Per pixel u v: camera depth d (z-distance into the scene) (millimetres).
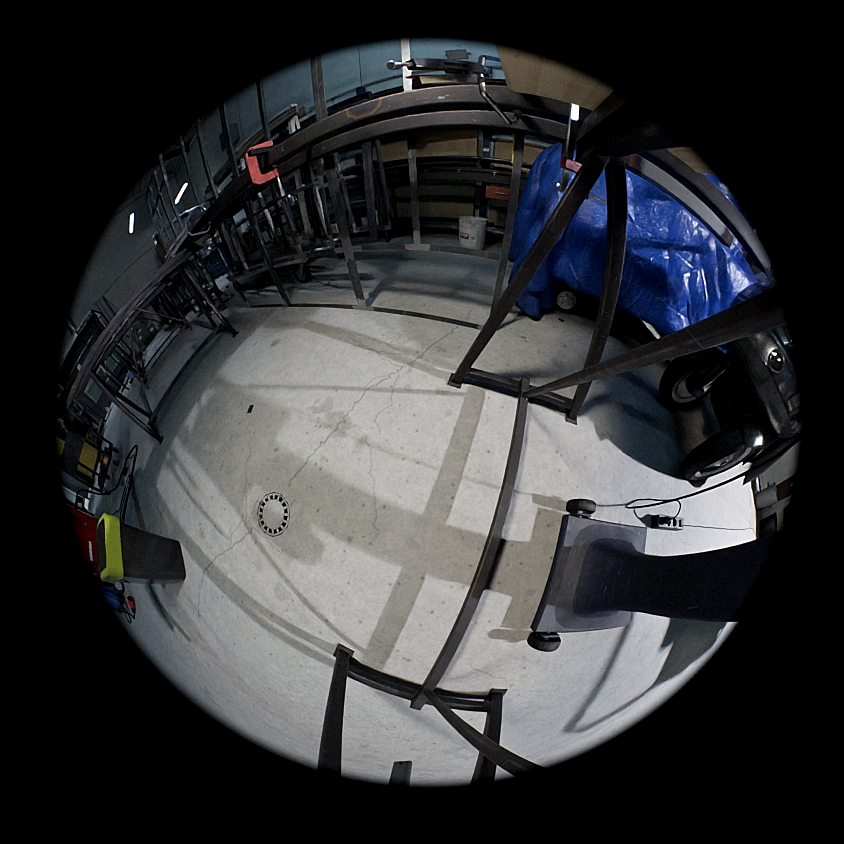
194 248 581
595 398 756
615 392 771
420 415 738
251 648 244
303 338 1023
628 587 219
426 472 633
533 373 830
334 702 116
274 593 401
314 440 696
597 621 273
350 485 613
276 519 541
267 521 534
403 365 866
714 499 368
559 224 246
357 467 644
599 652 227
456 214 2020
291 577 442
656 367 878
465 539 523
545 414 724
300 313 1188
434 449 671
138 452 616
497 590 435
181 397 879
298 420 742
